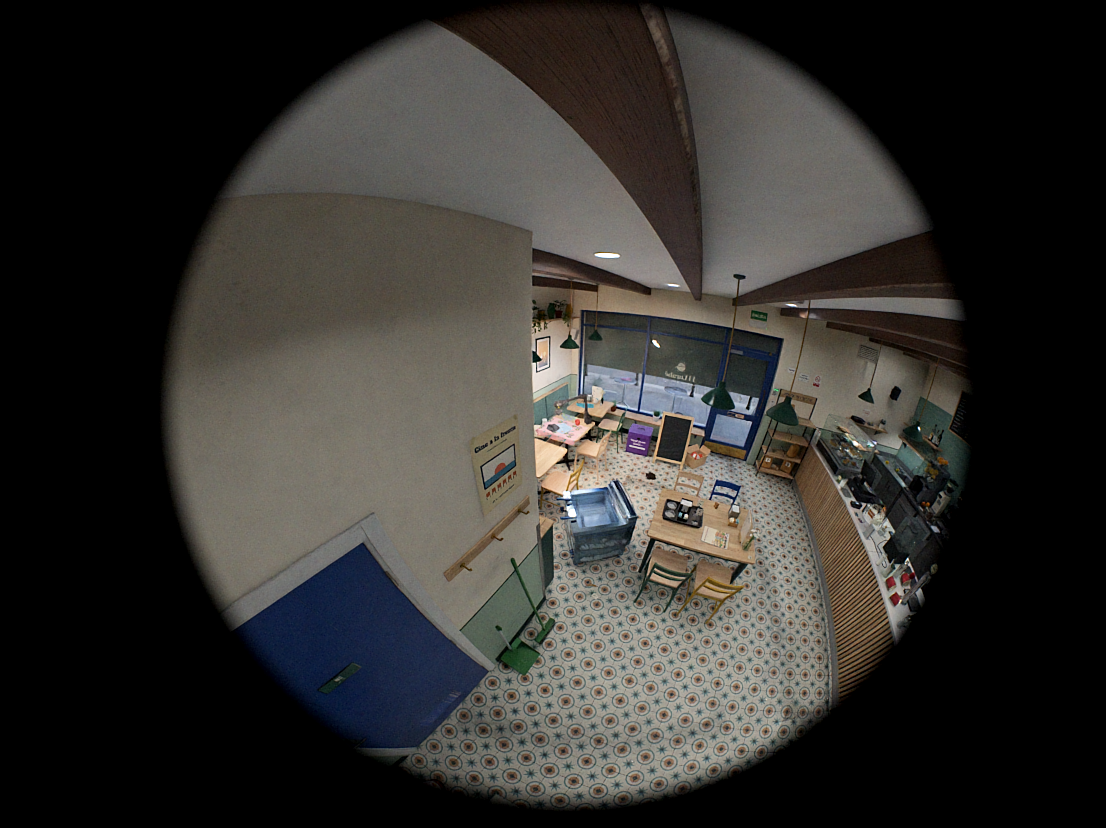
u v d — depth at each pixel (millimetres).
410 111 167
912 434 1069
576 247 1259
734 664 1243
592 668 1444
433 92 145
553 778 522
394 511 651
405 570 679
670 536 2054
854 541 1435
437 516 819
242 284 204
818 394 3123
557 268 1531
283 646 227
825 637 1080
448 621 894
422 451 729
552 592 2186
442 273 650
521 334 1055
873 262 315
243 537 230
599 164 383
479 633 1170
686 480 3877
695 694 1084
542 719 1004
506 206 628
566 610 1999
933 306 312
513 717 998
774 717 618
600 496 2844
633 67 74
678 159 188
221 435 208
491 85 155
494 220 750
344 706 309
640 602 2051
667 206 333
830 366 2878
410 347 625
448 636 913
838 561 1559
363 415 535
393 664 591
